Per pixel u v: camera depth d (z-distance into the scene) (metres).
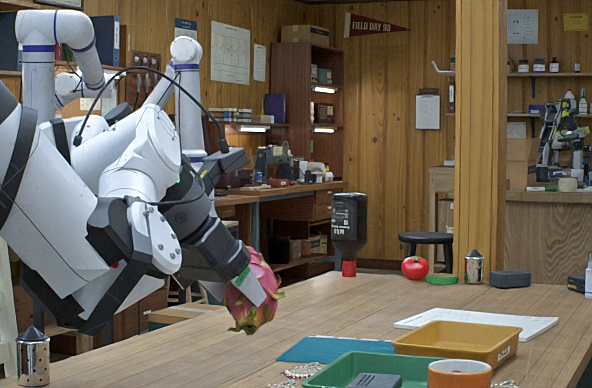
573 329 1.890
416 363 1.461
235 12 7.200
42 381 1.421
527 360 1.626
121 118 1.191
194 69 4.415
